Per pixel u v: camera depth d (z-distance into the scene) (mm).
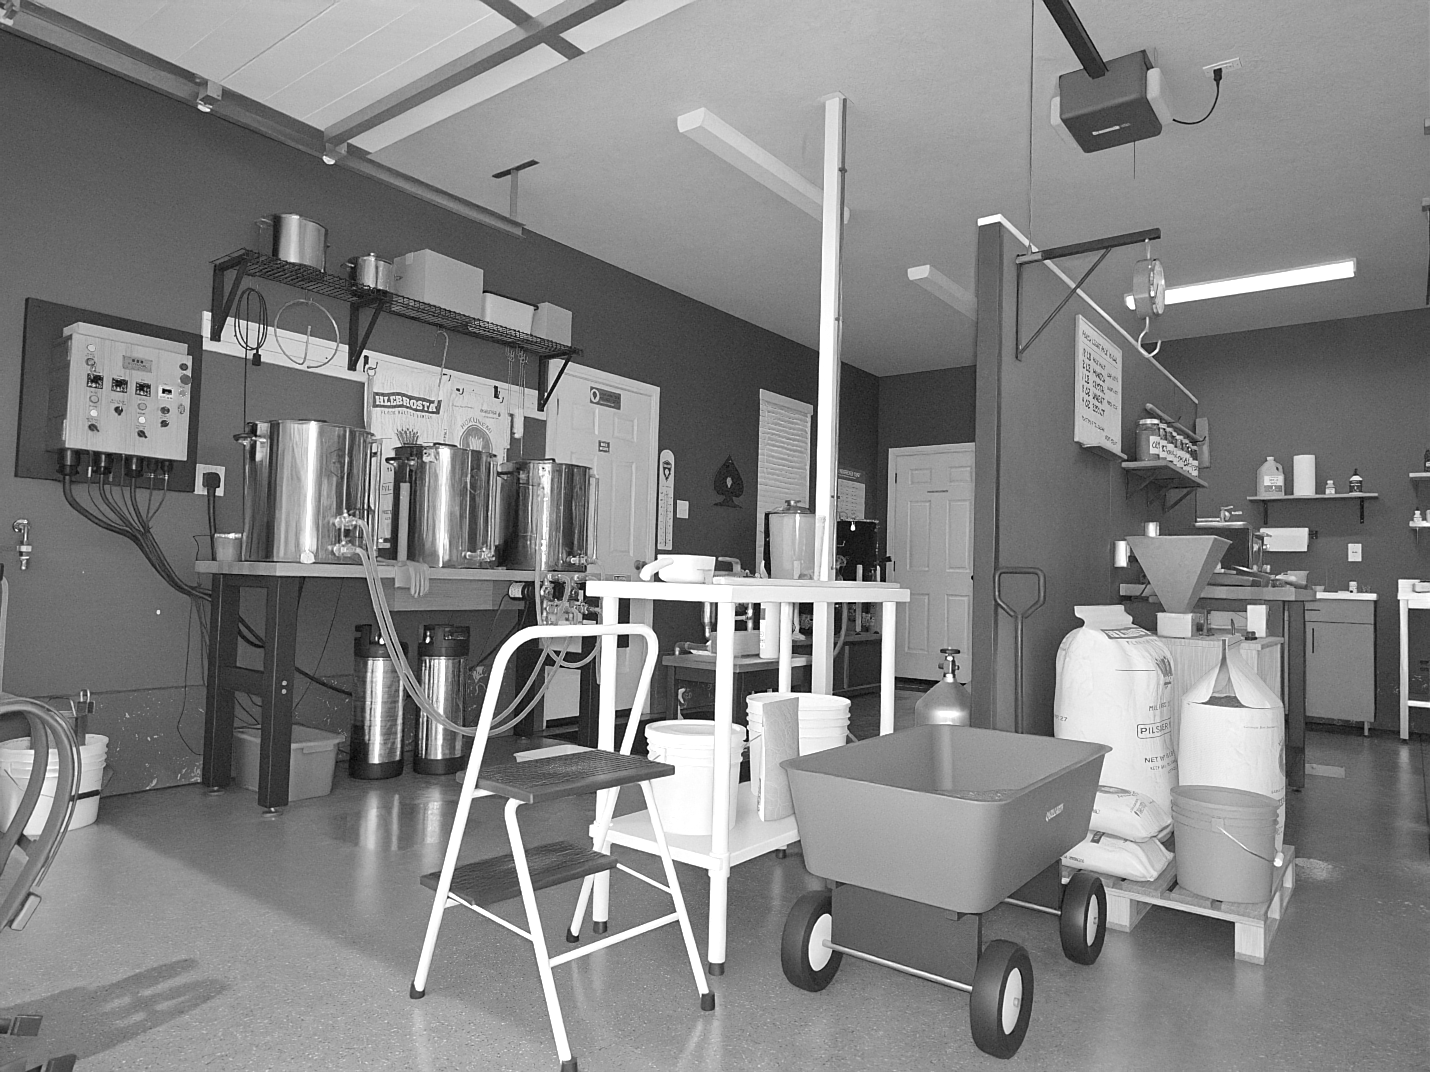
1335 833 3341
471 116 3828
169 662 3588
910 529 8158
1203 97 3519
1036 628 2863
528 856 2040
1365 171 4092
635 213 4799
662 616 5960
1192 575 3016
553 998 1605
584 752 2051
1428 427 5939
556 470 4389
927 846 1691
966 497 7842
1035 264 2867
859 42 3226
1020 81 3445
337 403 4155
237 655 3797
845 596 2379
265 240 3697
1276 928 2335
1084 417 3251
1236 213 4582
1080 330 3215
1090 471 3356
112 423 3213
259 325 3797
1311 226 4717
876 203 4586
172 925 2183
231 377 3781
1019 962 1708
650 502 5851
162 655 3568
